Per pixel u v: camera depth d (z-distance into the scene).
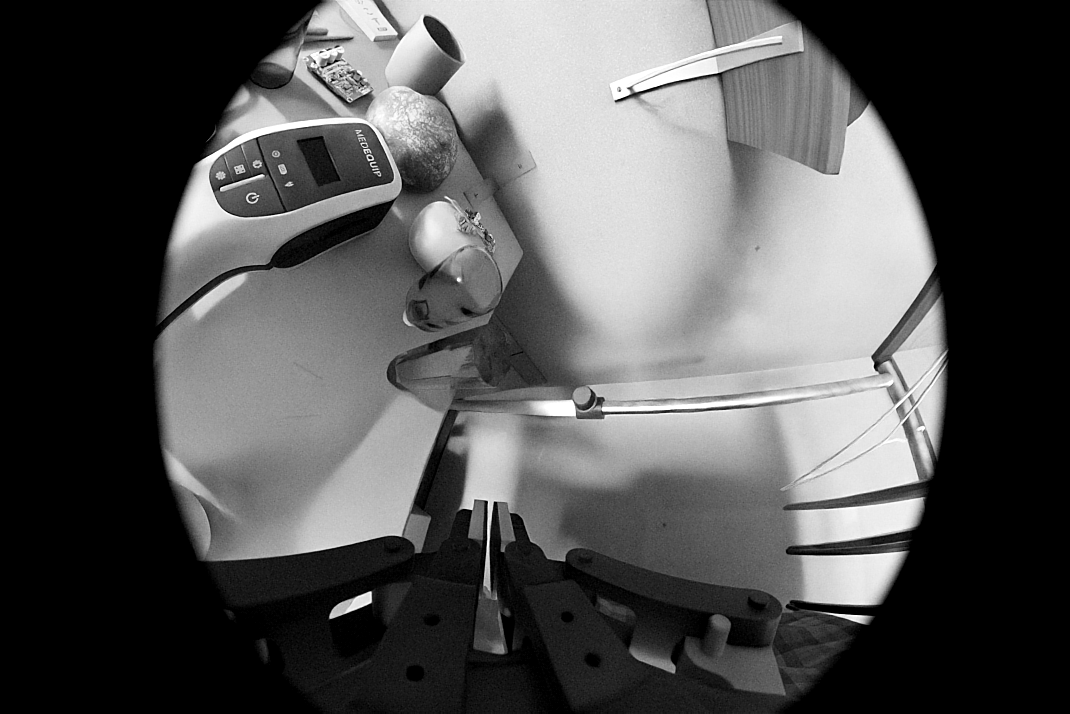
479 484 0.690
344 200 0.068
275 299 0.065
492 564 0.057
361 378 0.118
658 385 0.597
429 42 0.071
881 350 0.191
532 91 0.169
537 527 0.522
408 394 0.151
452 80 0.155
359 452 0.109
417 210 0.159
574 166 0.241
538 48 0.125
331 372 0.099
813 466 0.261
